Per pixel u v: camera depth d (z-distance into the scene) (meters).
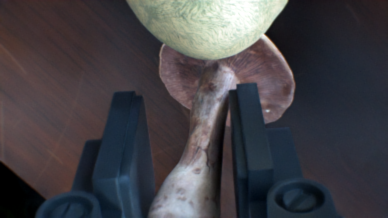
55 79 0.190
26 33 0.184
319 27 0.156
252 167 0.114
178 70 0.166
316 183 0.112
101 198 0.117
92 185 0.126
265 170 0.113
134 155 0.126
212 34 0.116
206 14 0.112
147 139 0.151
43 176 0.216
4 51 0.190
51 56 0.186
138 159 0.132
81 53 0.182
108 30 0.175
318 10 0.154
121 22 0.172
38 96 0.196
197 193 0.134
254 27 0.118
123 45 0.176
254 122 0.129
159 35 0.123
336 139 0.172
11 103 0.201
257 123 0.128
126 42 0.175
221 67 0.156
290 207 0.109
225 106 0.150
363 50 0.156
